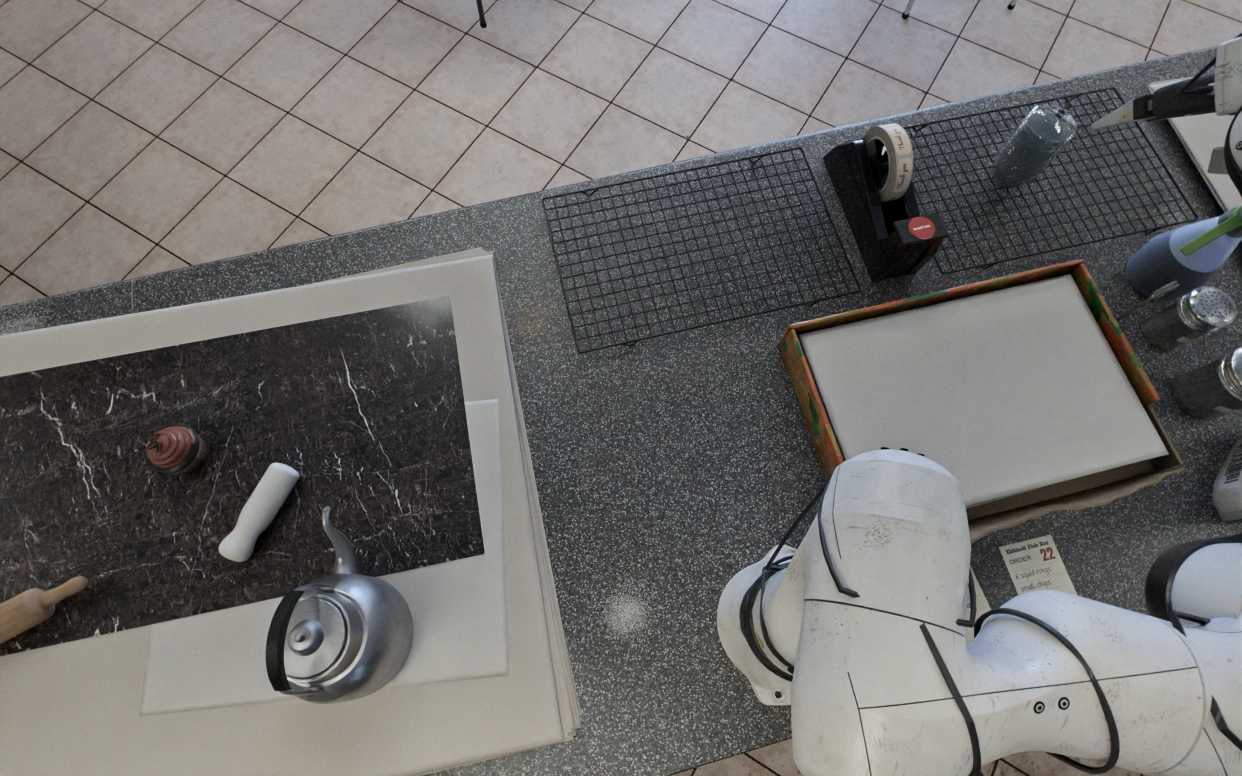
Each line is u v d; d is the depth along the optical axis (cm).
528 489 83.3
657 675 76.3
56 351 89.3
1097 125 77.1
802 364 83.6
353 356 89.1
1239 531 82.5
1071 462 80.6
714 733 74.2
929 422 82.3
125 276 193.9
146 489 82.6
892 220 95.2
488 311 91.8
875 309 86.3
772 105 217.6
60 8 230.8
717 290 94.0
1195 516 83.1
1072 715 41.3
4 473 83.2
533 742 73.1
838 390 83.7
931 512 44.2
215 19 229.5
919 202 99.5
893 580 42.6
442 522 81.4
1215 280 95.1
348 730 73.4
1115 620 44.3
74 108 215.4
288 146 210.6
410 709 74.2
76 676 75.2
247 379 87.9
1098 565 80.9
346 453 84.4
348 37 226.9
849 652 42.0
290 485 80.6
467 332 90.6
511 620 77.6
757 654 65.2
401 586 78.8
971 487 79.5
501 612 77.9
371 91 218.7
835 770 40.3
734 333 91.6
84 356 89.0
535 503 82.9
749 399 88.2
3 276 193.4
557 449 85.7
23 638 76.4
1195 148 101.2
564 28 229.0
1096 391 83.9
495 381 88.1
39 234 198.5
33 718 73.7
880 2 234.3
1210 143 101.6
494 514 81.9
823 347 85.8
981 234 97.5
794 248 96.5
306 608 65.3
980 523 79.7
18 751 72.5
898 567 42.9
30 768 72.0
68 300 92.8
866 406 83.0
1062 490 83.7
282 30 227.9
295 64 222.5
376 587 71.9
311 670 63.4
